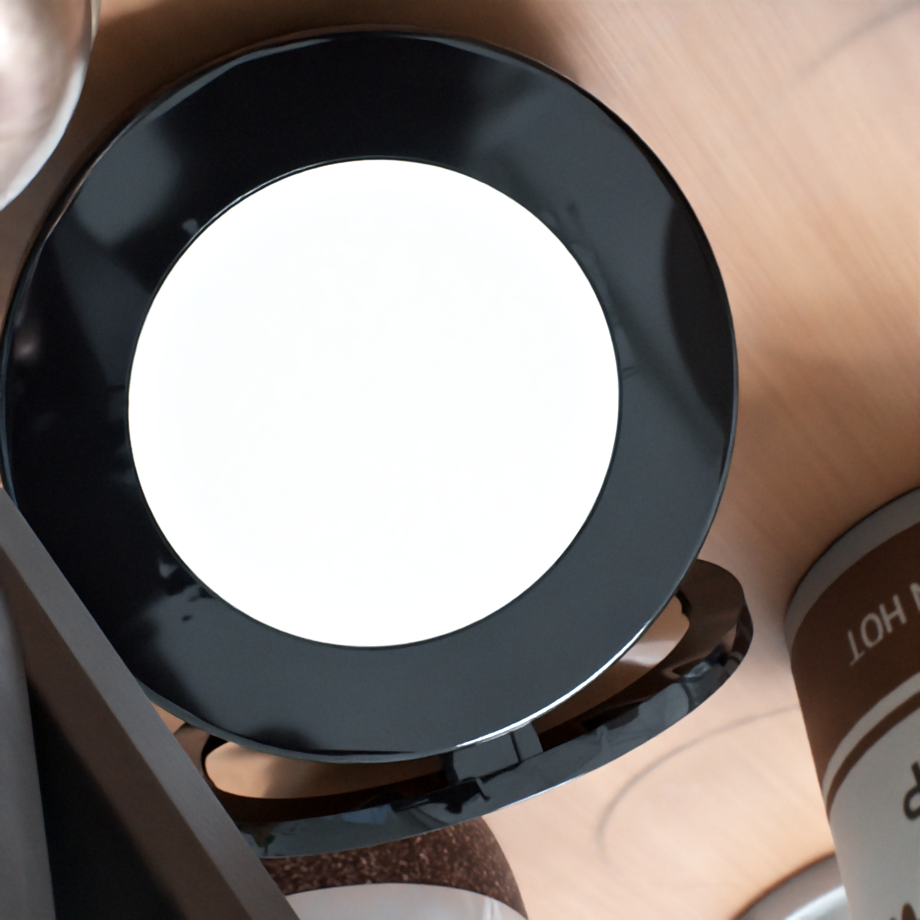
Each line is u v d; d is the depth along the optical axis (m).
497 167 0.207
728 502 0.290
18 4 0.135
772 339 0.265
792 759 0.351
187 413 0.207
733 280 0.254
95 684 0.100
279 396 0.208
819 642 0.301
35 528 0.206
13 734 0.087
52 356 0.203
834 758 0.294
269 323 0.206
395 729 0.217
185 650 0.211
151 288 0.203
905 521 0.295
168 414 0.206
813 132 0.238
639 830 0.358
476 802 0.220
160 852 0.093
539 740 0.225
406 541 0.213
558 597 0.217
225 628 0.212
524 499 0.214
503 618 0.216
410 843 0.308
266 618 0.212
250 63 0.201
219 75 0.200
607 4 0.217
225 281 0.205
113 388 0.205
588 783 0.341
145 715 0.104
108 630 0.210
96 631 0.109
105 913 0.093
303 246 0.205
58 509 0.206
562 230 0.209
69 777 0.096
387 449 0.211
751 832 0.368
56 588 0.109
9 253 0.224
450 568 0.214
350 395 0.209
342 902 0.297
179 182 0.202
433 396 0.210
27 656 0.100
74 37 0.141
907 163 0.246
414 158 0.205
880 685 0.286
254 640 0.212
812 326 0.265
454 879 0.309
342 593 0.213
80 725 0.098
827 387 0.275
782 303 0.260
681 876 0.375
